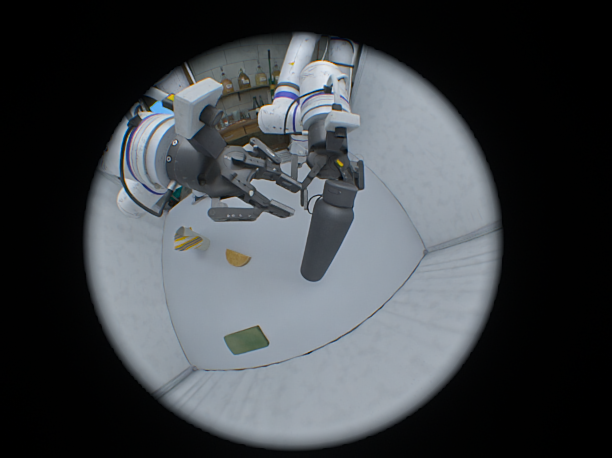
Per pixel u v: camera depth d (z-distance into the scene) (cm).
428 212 38.8
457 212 19.5
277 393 15.5
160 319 27.7
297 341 36.2
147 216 39.5
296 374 23.0
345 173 15.3
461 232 19.1
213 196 9.5
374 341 23.8
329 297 42.3
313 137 13.0
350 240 50.1
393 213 55.7
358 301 41.0
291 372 24.6
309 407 8.9
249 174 11.1
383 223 53.2
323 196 15.1
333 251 19.1
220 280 44.6
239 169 10.4
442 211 28.9
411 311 23.1
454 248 22.9
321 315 39.9
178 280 43.3
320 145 13.3
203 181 8.5
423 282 29.9
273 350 34.6
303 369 25.1
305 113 11.1
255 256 48.3
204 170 7.9
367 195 59.6
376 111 31.8
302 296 42.8
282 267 46.7
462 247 17.4
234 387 17.7
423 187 36.3
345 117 6.6
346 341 31.6
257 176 13.4
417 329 15.2
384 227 52.4
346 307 40.5
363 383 11.1
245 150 10.7
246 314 40.0
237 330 37.3
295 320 39.5
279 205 13.1
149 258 36.6
